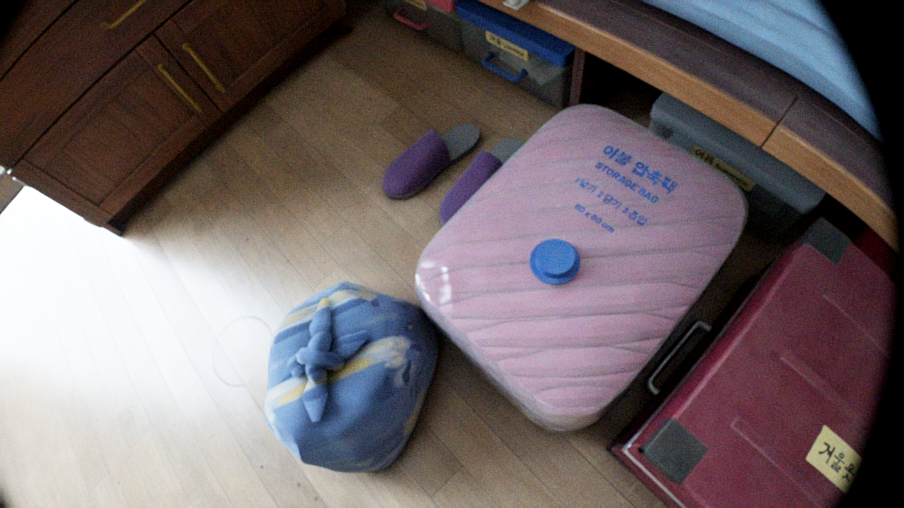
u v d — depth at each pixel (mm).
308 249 911
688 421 427
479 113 948
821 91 483
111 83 816
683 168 574
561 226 576
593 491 619
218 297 917
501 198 615
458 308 576
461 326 571
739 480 393
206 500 747
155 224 1055
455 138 916
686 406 434
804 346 423
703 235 527
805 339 425
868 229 614
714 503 391
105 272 1036
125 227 1081
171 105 945
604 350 502
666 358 648
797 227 690
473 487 661
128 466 810
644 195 563
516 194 611
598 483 622
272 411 600
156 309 947
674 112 669
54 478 839
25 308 1070
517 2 665
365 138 997
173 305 939
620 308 517
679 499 471
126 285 999
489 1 754
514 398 618
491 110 944
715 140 633
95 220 977
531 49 816
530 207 598
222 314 898
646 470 500
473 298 569
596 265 544
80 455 846
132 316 957
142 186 1014
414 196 901
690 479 406
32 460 871
